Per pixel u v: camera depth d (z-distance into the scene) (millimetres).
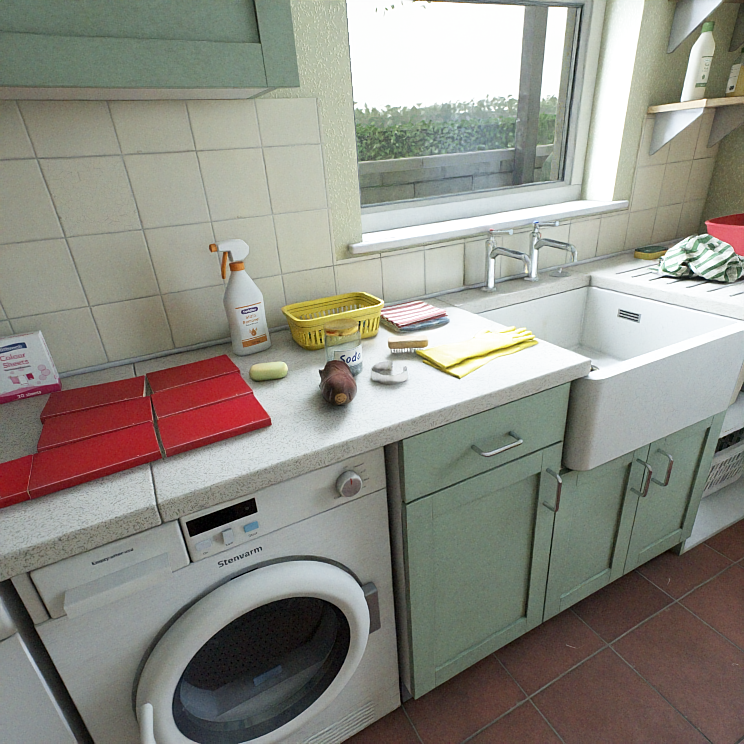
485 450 979
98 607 719
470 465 975
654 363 1089
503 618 1265
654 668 1335
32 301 1044
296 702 1027
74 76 709
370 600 1011
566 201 1821
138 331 1160
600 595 1545
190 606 851
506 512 1104
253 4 782
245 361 1137
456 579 1107
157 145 1045
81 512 679
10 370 998
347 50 1158
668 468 1287
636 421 1148
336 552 957
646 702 1260
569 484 1167
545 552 1229
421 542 991
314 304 1266
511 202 1705
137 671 843
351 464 887
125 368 1146
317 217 1260
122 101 993
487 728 1224
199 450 801
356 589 971
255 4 777
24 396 1026
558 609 1370
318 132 1186
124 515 668
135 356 1178
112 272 1092
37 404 1000
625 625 1450
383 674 1177
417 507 947
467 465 970
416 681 1166
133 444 802
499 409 954
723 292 1358
